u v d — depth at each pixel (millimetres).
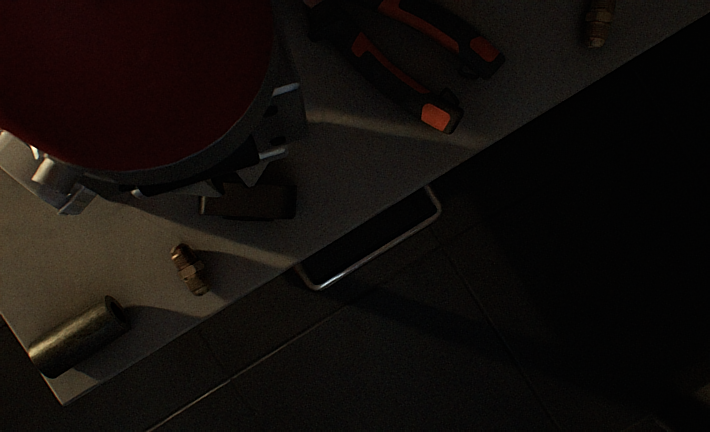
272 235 529
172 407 1391
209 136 195
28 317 525
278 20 247
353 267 606
